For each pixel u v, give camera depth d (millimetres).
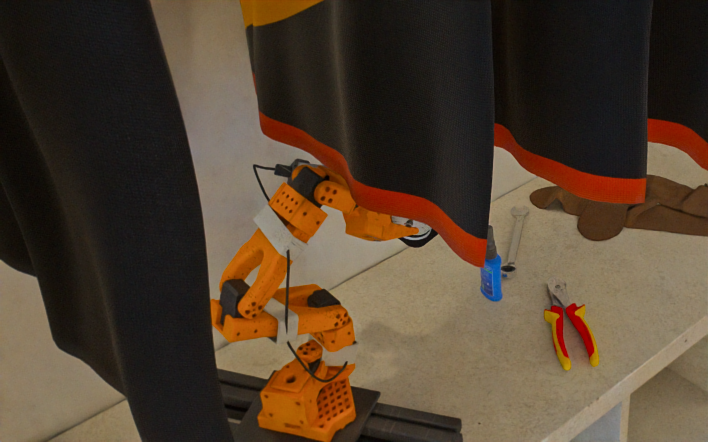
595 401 1183
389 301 1349
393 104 736
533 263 1414
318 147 869
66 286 687
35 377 1091
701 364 1678
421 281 1385
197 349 573
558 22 791
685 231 1467
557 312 1298
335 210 1333
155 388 590
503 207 1534
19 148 627
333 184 1001
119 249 544
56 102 507
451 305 1340
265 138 1210
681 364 1717
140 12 447
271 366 1241
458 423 1103
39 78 506
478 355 1255
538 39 803
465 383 1213
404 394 1198
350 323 1088
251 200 1228
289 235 984
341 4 710
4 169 645
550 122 834
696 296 1343
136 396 598
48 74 498
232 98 1156
